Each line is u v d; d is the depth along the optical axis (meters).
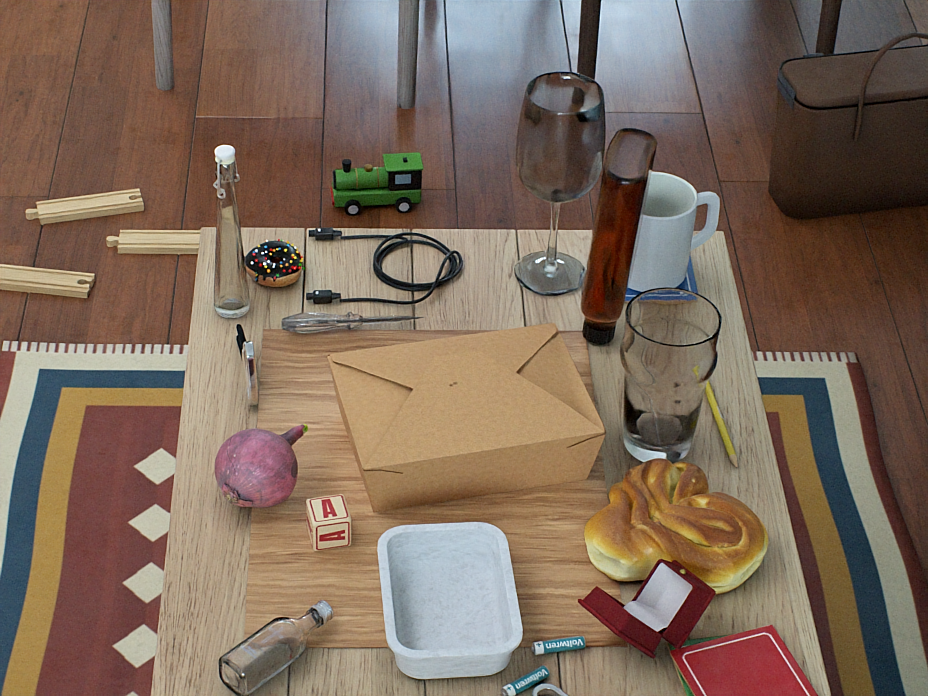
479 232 2.115
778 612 1.708
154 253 2.758
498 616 1.683
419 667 1.617
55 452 2.429
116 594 2.258
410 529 1.710
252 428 1.865
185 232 2.782
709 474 1.839
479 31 3.248
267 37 3.209
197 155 2.945
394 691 1.626
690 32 3.268
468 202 2.878
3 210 2.824
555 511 1.792
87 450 2.436
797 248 2.819
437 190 2.898
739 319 2.017
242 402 1.893
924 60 2.830
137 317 2.649
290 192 2.881
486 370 1.811
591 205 2.885
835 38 3.086
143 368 2.555
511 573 1.675
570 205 2.881
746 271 2.773
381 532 1.764
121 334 2.621
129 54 3.156
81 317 2.645
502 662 1.628
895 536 2.367
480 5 3.313
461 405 1.783
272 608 1.690
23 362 2.556
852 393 2.566
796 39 3.262
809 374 2.592
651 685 1.640
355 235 2.098
